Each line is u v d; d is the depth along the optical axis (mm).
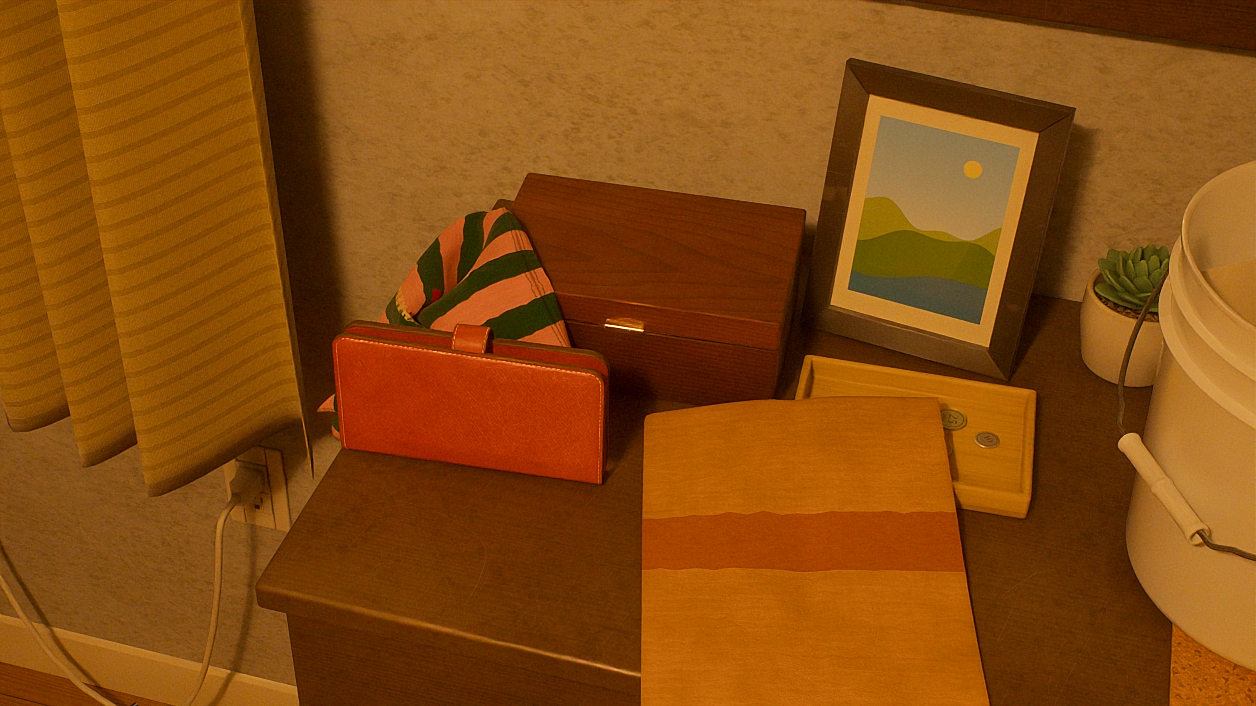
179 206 1363
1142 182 1284
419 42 1388
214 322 1450
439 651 1091
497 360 1111
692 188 1400
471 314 1205
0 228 1434
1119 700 1026
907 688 1022
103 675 2049
